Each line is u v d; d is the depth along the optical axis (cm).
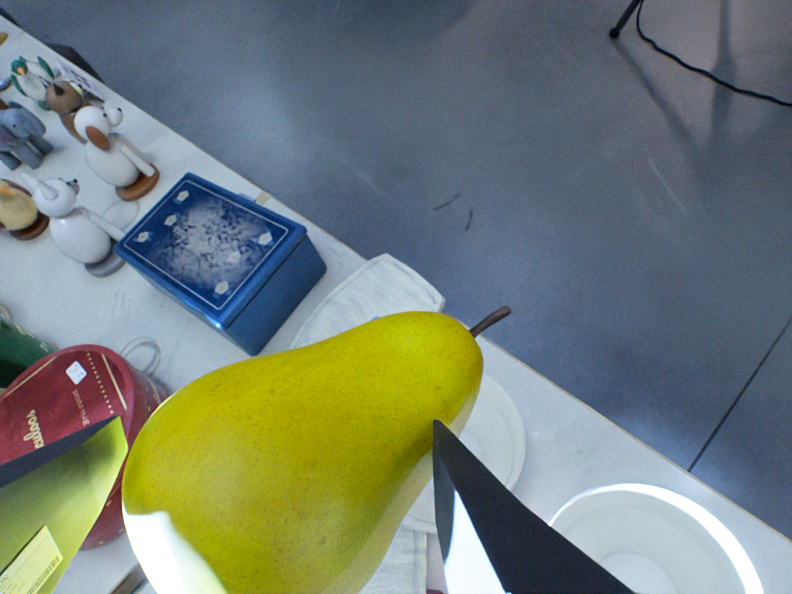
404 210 162.0
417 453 12.0
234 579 9.7
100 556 48.2
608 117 159.8
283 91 214.6
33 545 9.6
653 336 120.9
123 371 48.9
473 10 208.9
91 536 46.2
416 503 41.1
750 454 103.1
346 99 200.0
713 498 37.8
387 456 11.4
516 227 147.4
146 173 75.6
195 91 234.1
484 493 8.8
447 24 208.5
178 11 285.1
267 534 9.9
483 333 133.0
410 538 41.6
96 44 292.5
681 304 123.0
